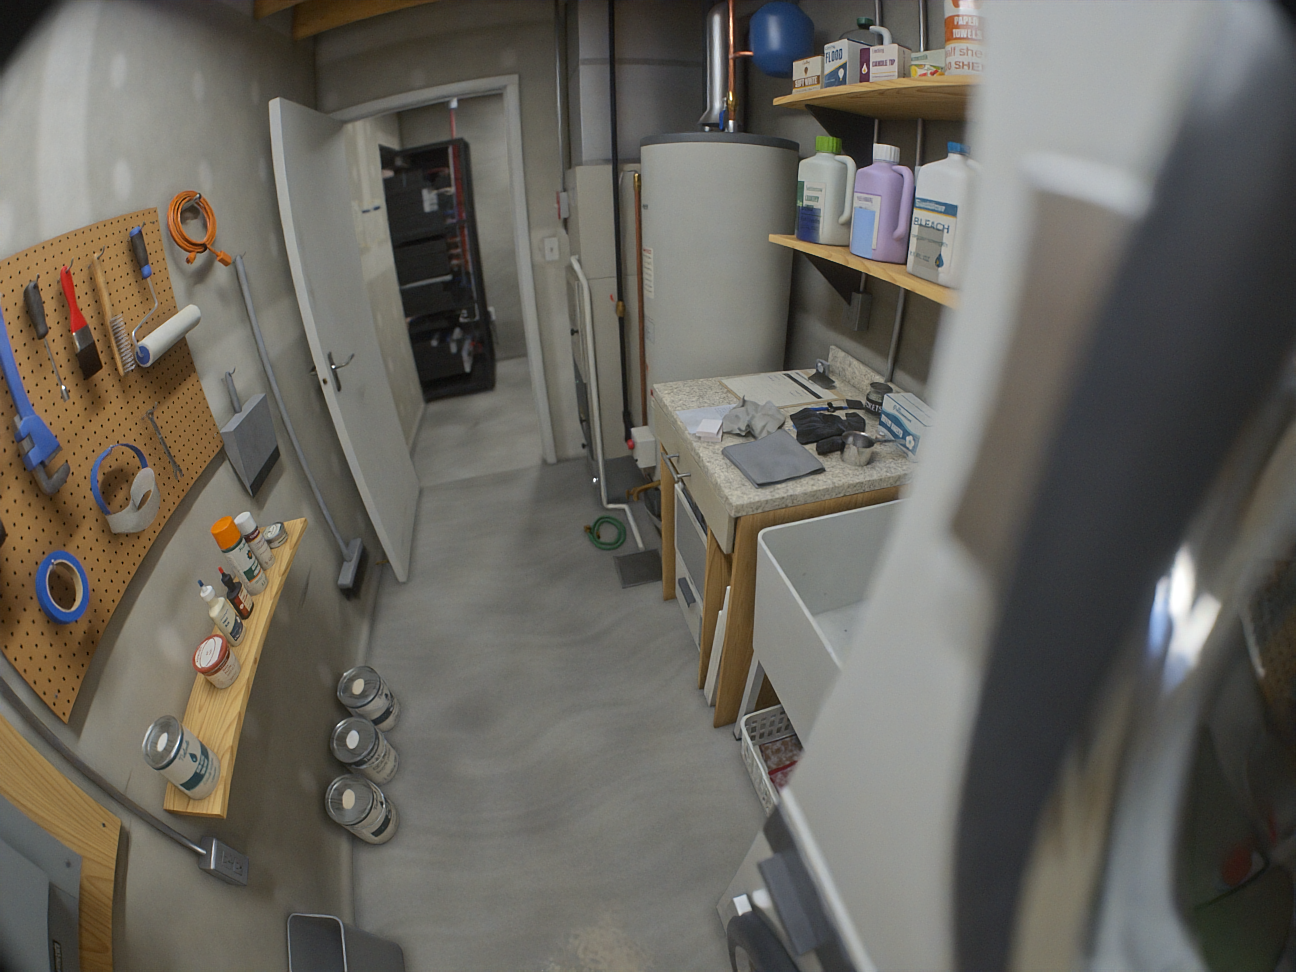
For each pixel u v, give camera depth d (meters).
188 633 0.728
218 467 0.941
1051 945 0.102
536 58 1.515
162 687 0.597
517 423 3.250
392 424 2.257
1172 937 0.086
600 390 2.121
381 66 1.306
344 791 1.125
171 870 0.416
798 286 1.641
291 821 0.889
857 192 0.902
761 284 1.399
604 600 2.008
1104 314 0.080
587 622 1.917
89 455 0.456
